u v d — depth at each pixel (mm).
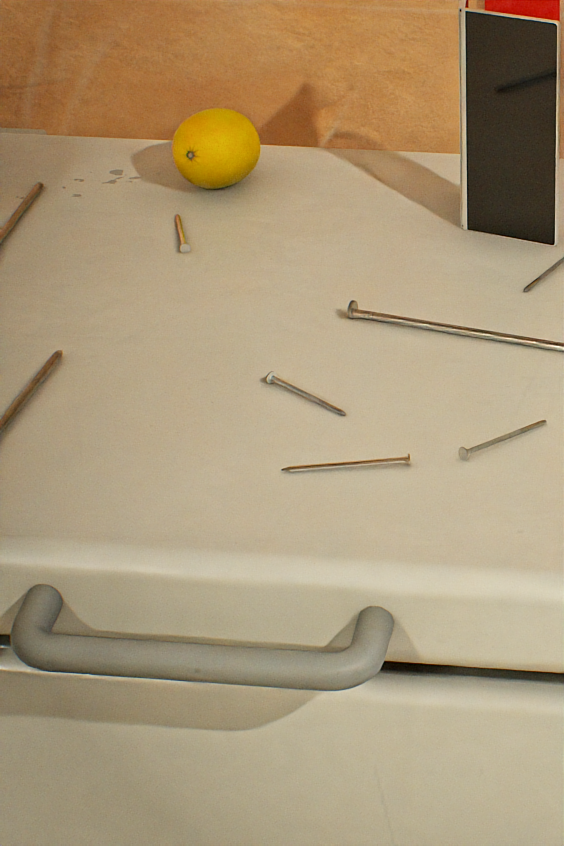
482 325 1265
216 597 1011
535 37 1328
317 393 1175
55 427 1132
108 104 1682
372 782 1057
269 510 1050
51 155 1541
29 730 1066
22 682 1053
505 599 995
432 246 1383
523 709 1029
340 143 1674
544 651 1004
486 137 1374
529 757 1040
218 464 1095
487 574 998
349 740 1047
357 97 1656
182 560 1010
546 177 1366
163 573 1009
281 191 1476
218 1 1636
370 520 1042
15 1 1656
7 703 1059
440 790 1055
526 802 1052
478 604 996
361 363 1213
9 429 1129
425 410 1157
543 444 1121
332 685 969
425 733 1040
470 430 1135
